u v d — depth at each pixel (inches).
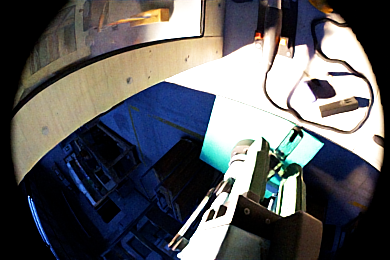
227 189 18.42
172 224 73.97
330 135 12.83
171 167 73.74
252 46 13.29
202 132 76.58
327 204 49.66
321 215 47.72
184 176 66.84
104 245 151.26
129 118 112.40
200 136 78.92
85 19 18.55
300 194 4.54
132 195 228.79
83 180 124.12
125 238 170.01
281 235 2.49
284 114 15.41
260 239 2.64
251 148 6.13
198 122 74.35
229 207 3.26
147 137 111.35
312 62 10.54
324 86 10.95
